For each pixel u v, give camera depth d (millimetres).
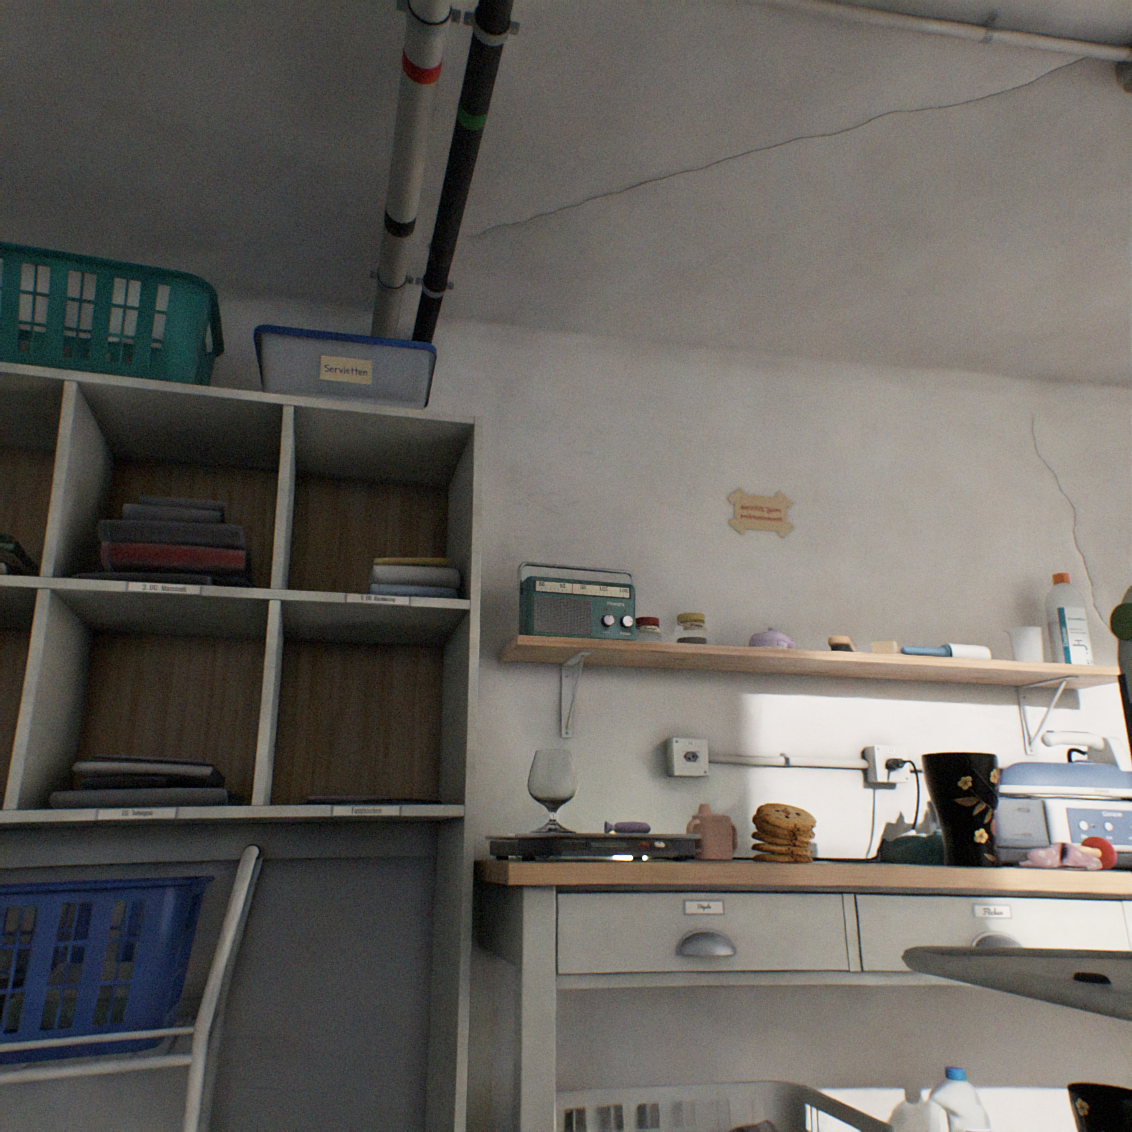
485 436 2480
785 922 1746
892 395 2791
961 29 1652
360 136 1903
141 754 2111
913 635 2620
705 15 1643
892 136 1913
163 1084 1997
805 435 2698
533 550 2437
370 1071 2081
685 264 2297
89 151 1970
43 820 1695
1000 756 2592
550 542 2453
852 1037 2327
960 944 1810
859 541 2653
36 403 1980
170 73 1774
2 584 1768
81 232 2214
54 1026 1620
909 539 2689
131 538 1849
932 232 2202
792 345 2665
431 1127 1971
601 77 1761
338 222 2152
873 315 2524
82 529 1985
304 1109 2039
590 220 2135
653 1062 2213
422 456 2216
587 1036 2194
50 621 1799
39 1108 1948
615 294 2412
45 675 1794
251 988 2066
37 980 1624
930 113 1864
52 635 1819
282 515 1910
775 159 1964
